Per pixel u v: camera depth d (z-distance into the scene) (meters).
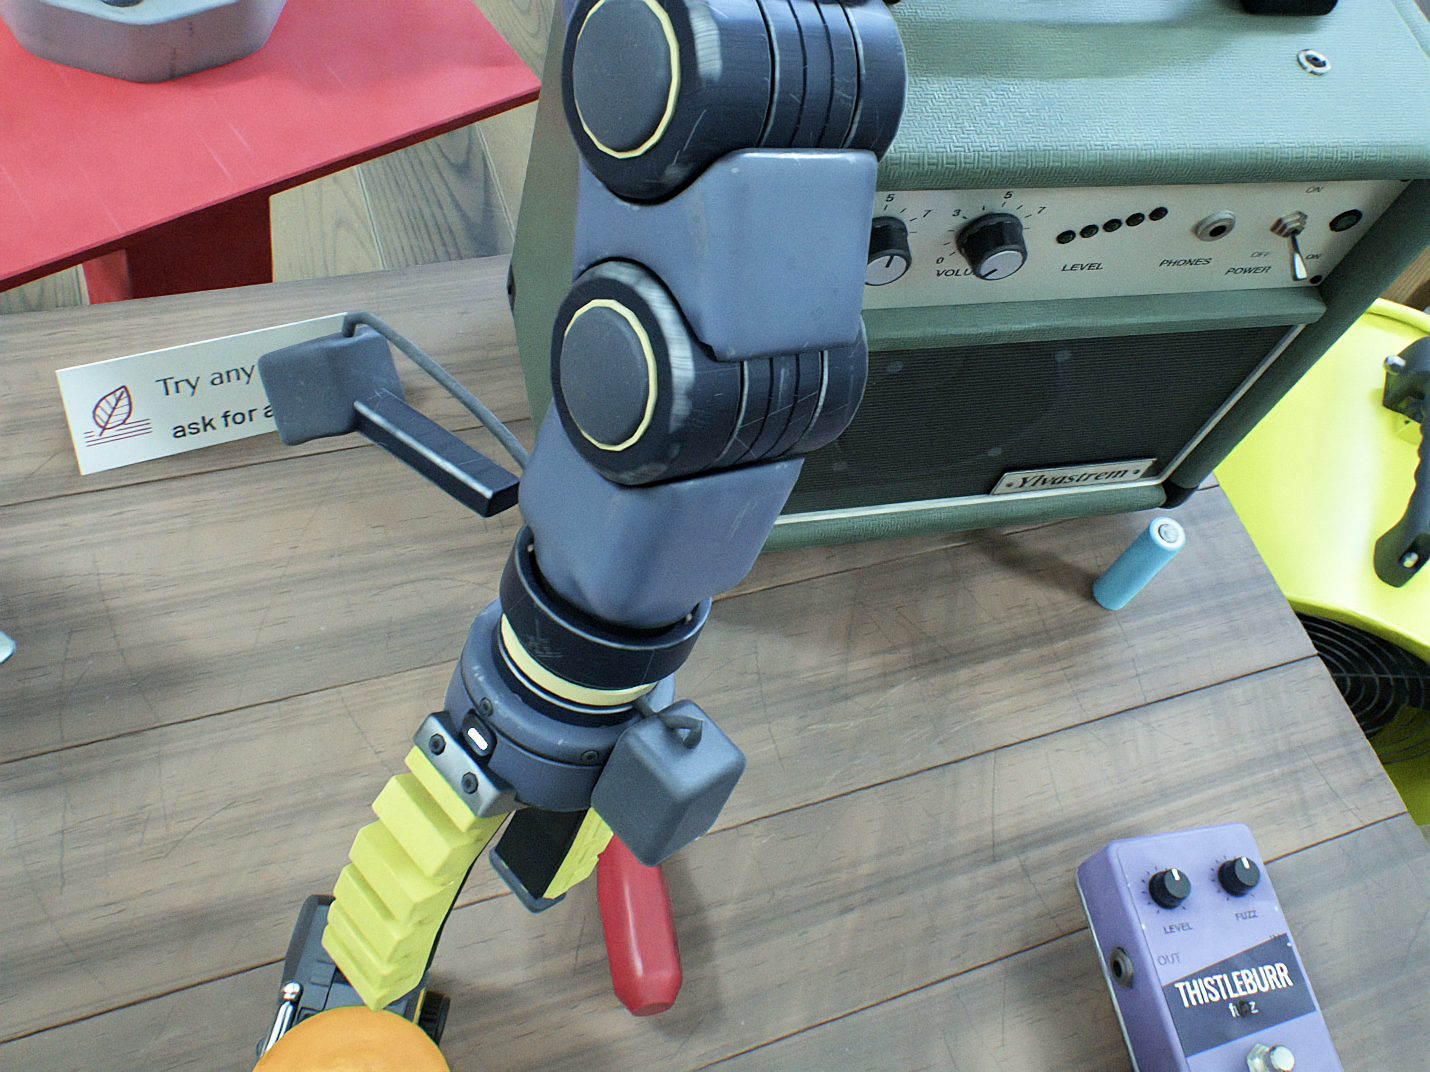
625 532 0.282
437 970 0.553
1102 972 0.617
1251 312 0.601
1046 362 0.604
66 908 0.534
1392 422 1.374
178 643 0.601
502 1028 0.547
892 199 0.494
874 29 0.274
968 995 0.597
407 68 0.856
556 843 0.384
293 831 0.569
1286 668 0.731
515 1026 0.549
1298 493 1.324
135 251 0.938
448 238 1.720
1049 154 0.474
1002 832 0.642
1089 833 0.652
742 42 0.249
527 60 1.924
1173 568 0.750
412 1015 0.459
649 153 0.257
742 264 0.258
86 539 0.617
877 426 0.615
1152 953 0.585
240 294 0.706
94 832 0.552
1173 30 0.528
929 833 0.634
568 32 0.270
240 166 0.784
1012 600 0.714
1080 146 0.479
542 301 0.638
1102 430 0.672
